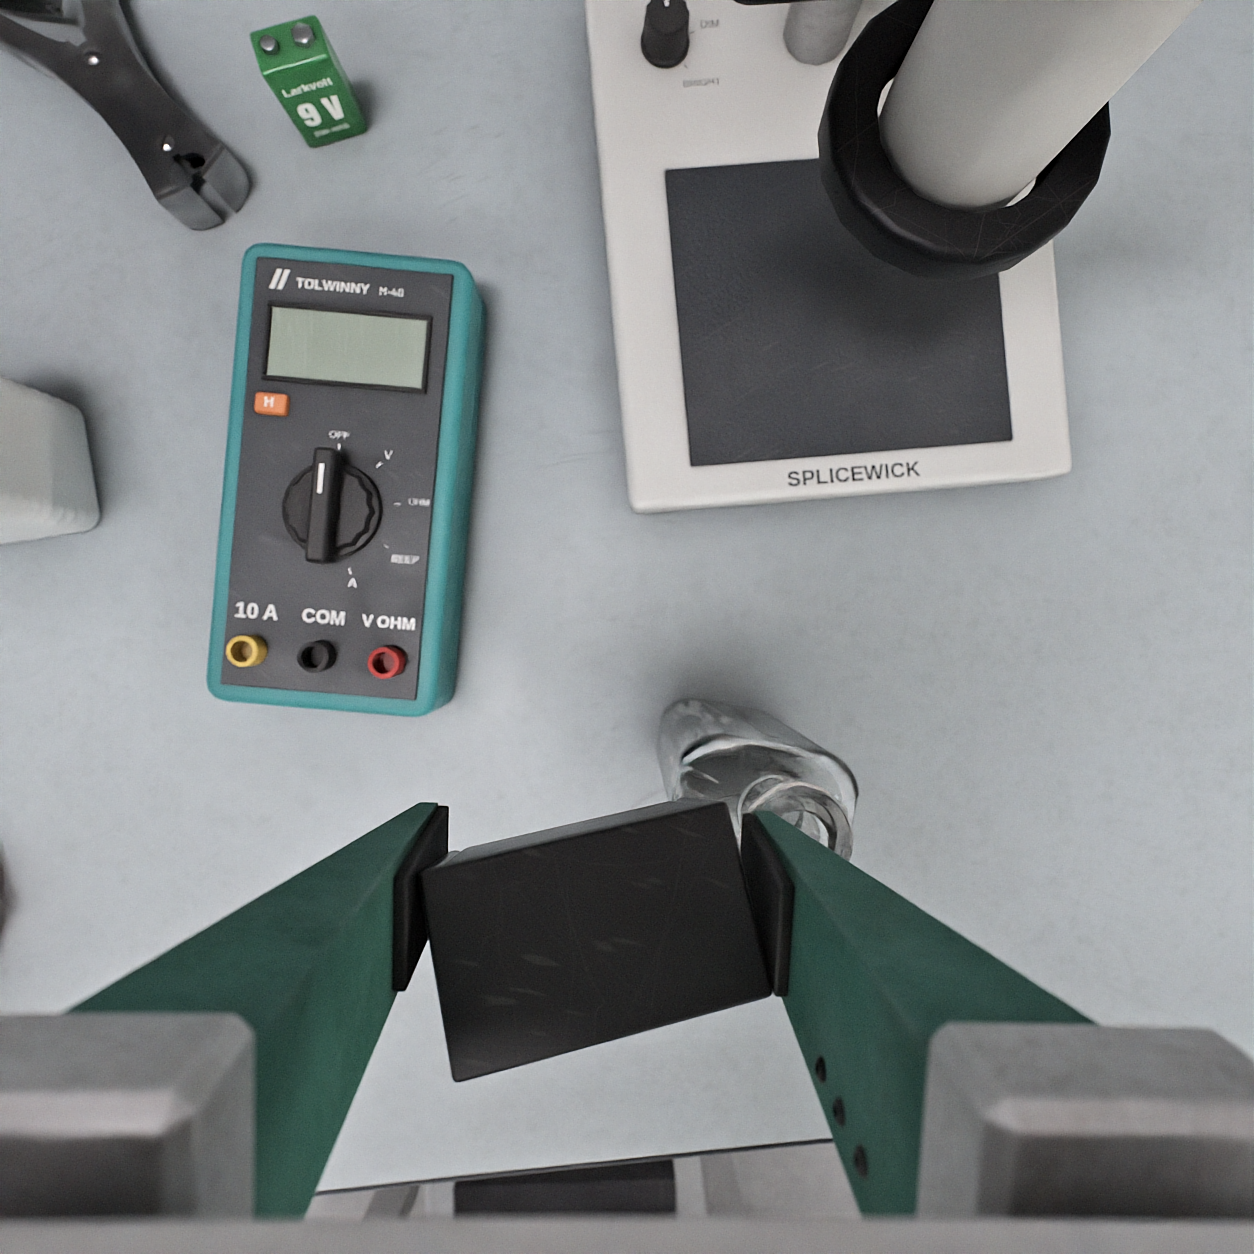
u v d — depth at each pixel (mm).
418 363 295
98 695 331
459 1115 335
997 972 84
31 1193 53
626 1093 336
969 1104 59
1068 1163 56
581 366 334
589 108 333
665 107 310
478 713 334
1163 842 340
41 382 330
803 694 336
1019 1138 56
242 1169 62
